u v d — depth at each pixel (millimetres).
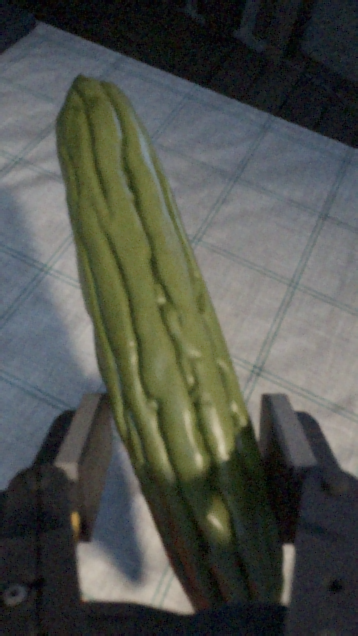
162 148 332
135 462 126
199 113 357
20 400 227
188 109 358
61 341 246
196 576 120
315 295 282
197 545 119
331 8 2226
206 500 117
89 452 111
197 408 121
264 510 125
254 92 1799
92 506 115
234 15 1903
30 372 235
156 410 122
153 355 121
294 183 330
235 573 118
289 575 202
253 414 238
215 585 120
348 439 238
